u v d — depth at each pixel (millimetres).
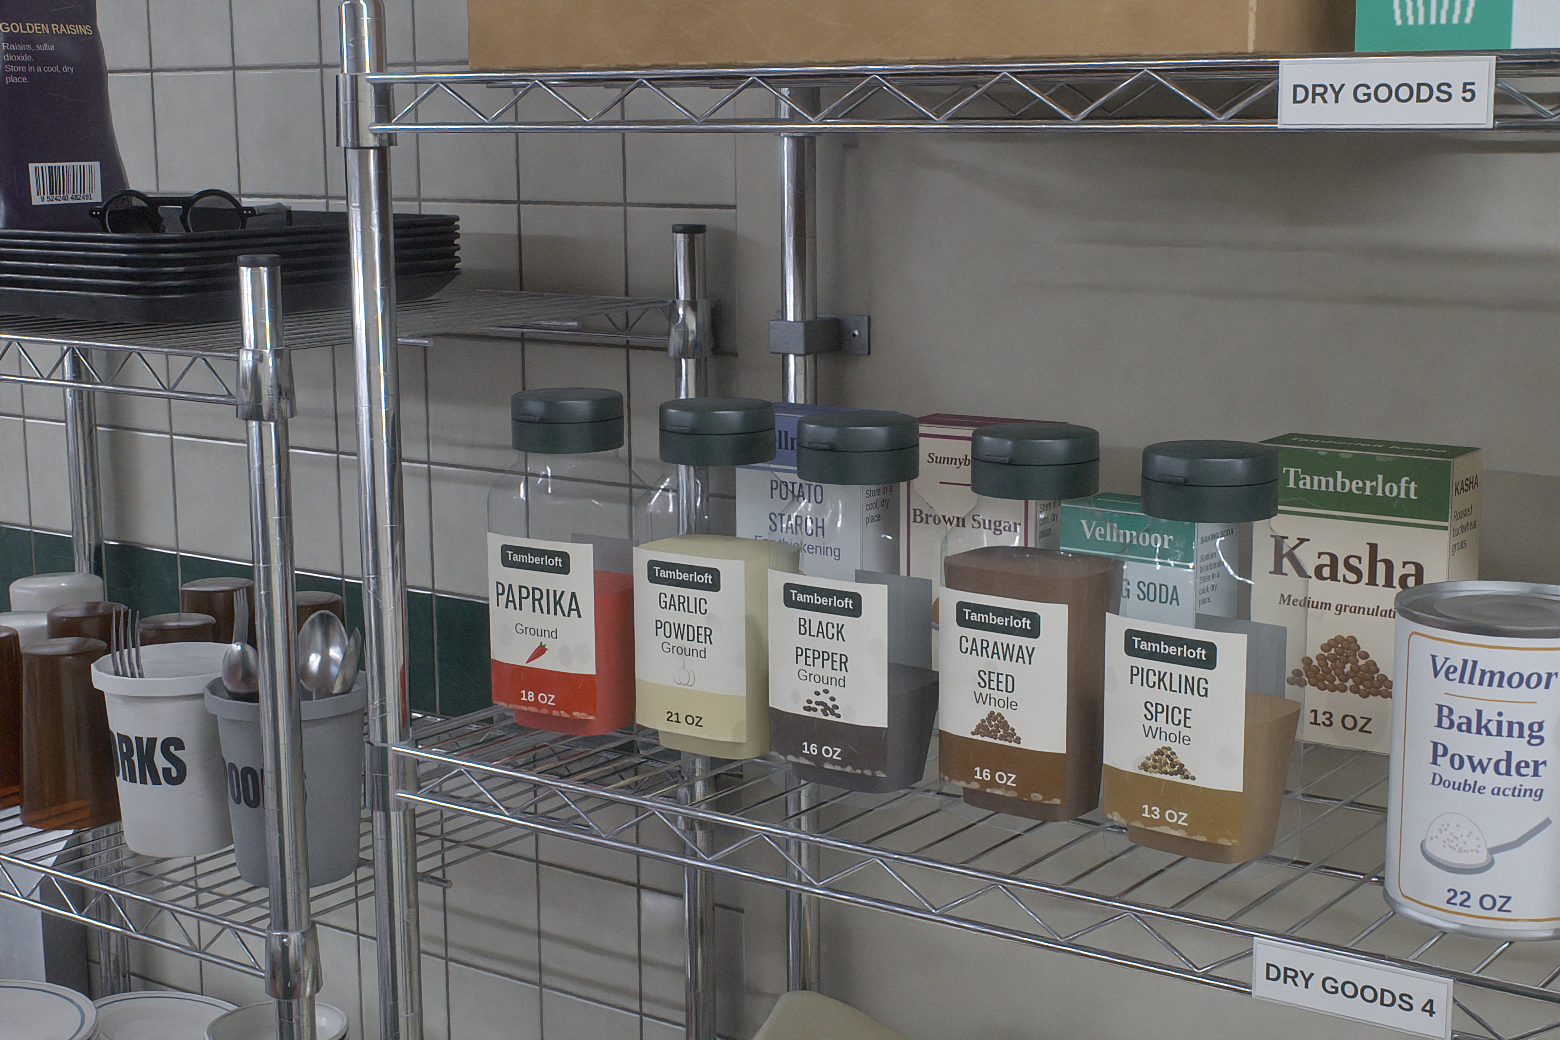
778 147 1667
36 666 1631
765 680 1272
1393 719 1046
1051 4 1061
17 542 2268
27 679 1637
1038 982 1643
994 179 1567
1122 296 1523
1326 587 1304
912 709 1201
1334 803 1228
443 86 1237
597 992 1898
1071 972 1625
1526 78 1349
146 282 1518
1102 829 1174
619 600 1311
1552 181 1349
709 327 1699
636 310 1767
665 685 1279
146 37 2048
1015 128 1037
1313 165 1433
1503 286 1375
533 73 1197
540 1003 1939
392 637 1329
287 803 1415
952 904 1122
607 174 1764
